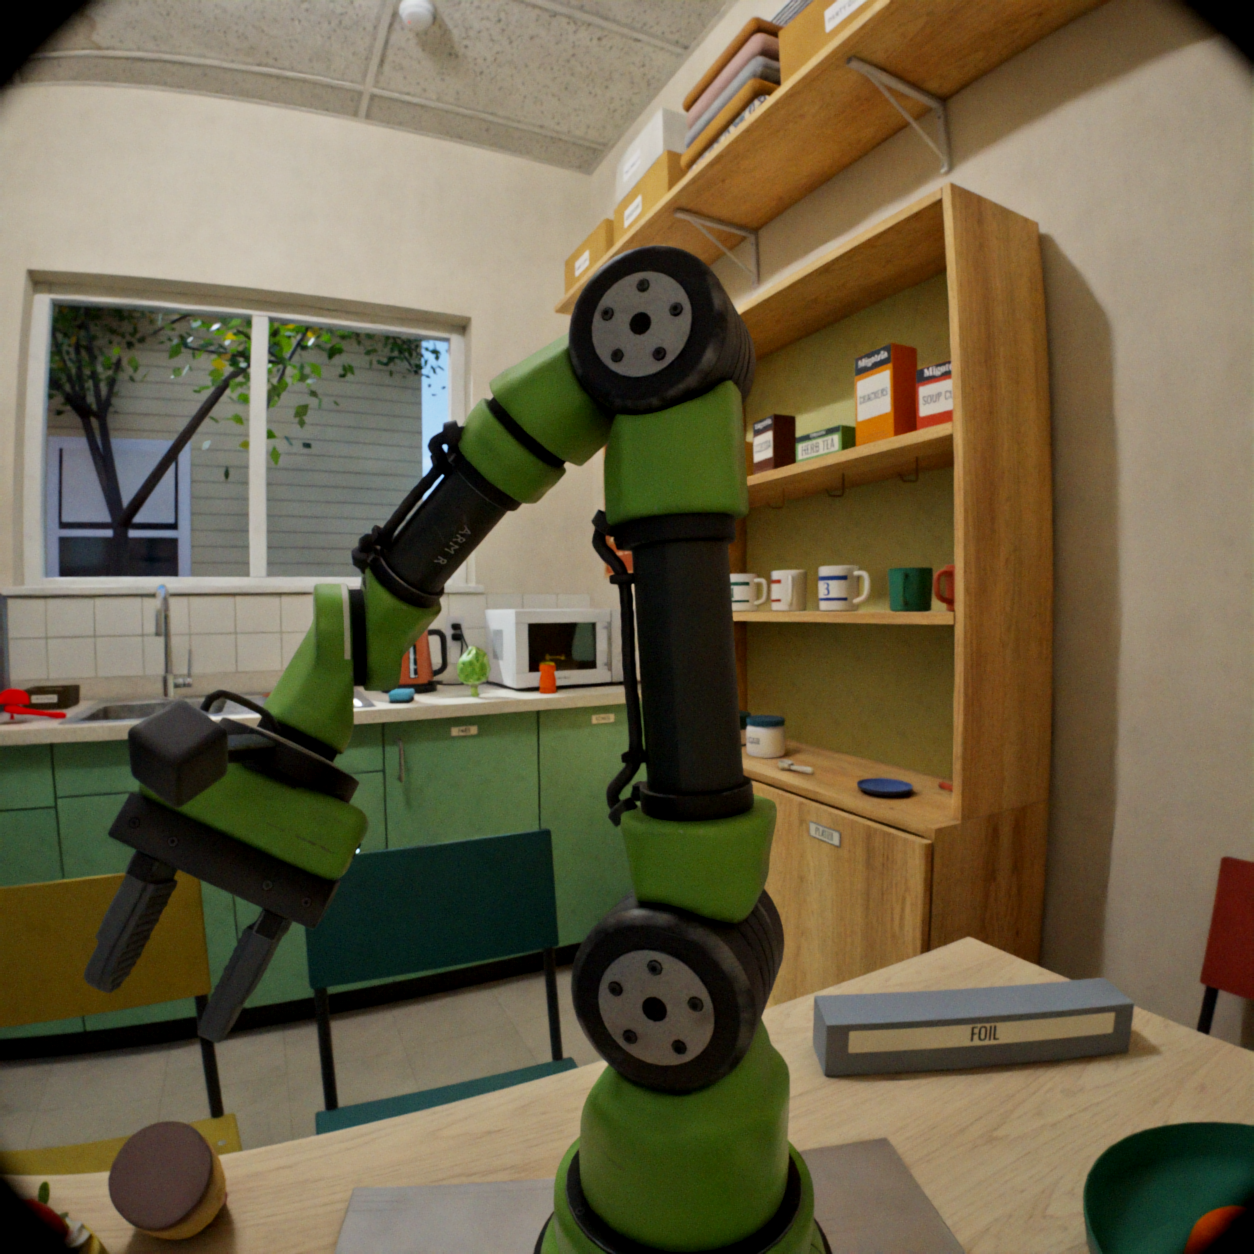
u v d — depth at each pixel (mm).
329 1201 491
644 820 283
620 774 303
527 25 2057
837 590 1462
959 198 1094
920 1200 475
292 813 305
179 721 232
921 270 1370
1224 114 898
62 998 862
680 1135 262
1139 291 1064
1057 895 1227
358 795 1994
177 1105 1566
